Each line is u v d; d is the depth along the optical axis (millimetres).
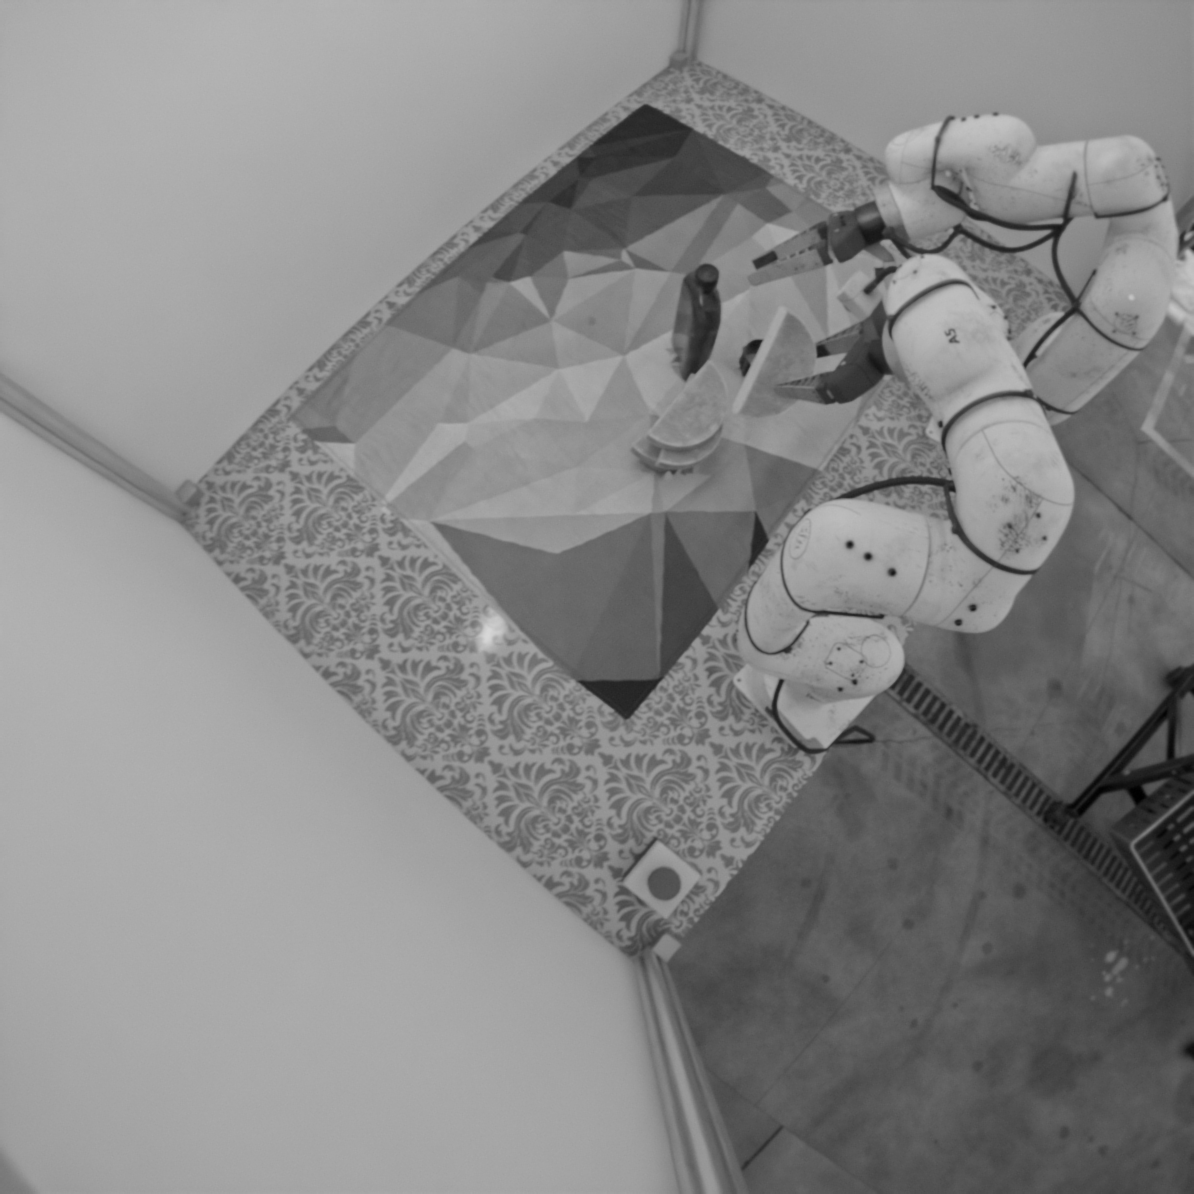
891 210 707
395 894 466
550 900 796
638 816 860
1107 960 1488
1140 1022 1425
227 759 439
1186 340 2033
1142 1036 1412
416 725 900
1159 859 1387
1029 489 391
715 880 834
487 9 813
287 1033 241
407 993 347
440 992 377
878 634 640
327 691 871
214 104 621
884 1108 1420
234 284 822
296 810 461
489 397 1032
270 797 444
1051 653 1742
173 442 912
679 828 854
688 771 875
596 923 823
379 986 332
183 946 239
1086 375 629
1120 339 566
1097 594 1784
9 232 527
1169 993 1440
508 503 984
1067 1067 1409
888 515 469
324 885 392
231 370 920
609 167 1163
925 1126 1396
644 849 845
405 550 969
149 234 668
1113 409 1955
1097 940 1508
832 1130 1411
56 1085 137
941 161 630
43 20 420
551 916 731
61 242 583
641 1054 515
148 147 594
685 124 1194
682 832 853
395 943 394
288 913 329
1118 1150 1314
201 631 637
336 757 652
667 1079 467
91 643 404
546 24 918
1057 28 739
